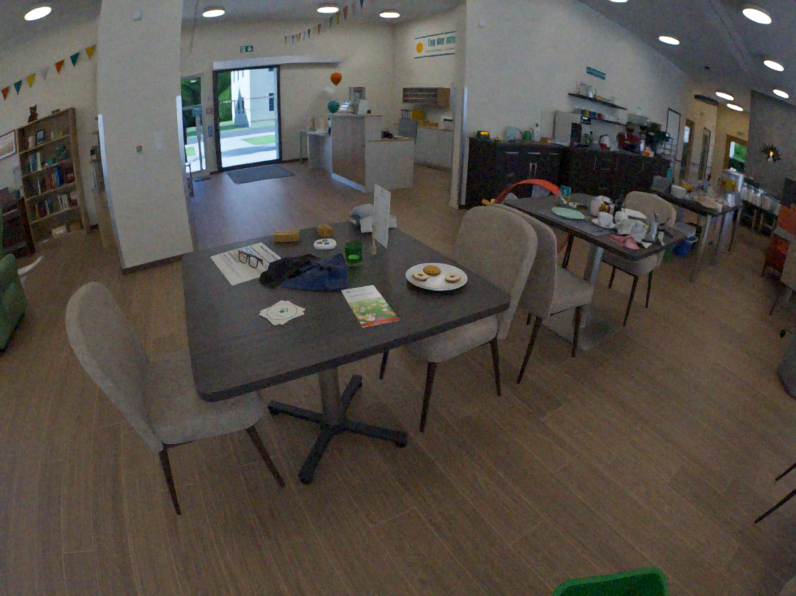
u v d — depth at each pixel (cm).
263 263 130.2
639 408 166.2
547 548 107.2
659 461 134.1
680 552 90.6
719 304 264.7
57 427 134.0
